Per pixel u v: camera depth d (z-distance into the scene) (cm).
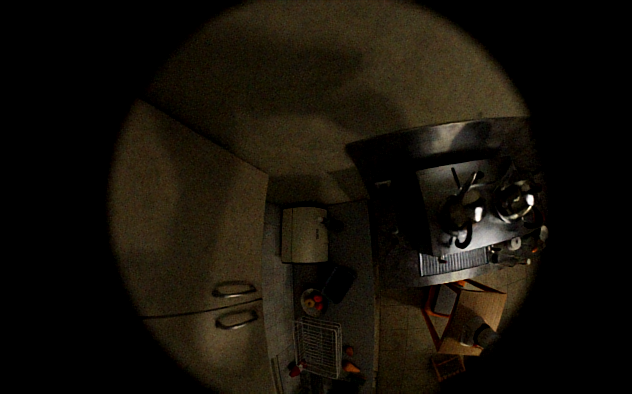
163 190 20.2
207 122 28.2
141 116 13.2
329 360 66.8
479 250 55.4
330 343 71.6
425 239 48.9
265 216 87.6
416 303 121.8
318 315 76.5
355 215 92.3
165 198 20.6
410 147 42.4
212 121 28.4
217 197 33.9
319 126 36.0
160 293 14.9
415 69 18.7
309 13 10.6
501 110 19.6
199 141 29.0
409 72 19.7
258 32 12.3
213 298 26.0
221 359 19.5
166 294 16.0
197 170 28.7
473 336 37.0
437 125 31.6
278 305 79.0
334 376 60.3
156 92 14.0
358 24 12.3
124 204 11.7
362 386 50.5
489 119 23.7
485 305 45.3
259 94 24.6
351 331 69.8
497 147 33.3
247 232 41.9
